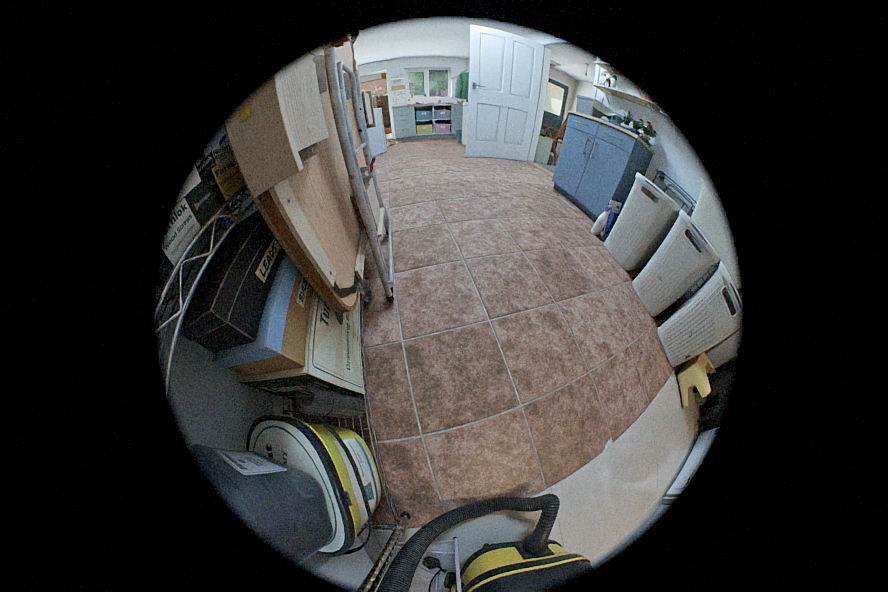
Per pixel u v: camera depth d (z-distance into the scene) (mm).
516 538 268
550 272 819
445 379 575
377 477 321
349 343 444
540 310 707
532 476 398
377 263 594
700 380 281
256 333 162
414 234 951
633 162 568
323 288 300
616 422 448
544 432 473
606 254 940
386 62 1277
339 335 395
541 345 630
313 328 288
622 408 472
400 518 301
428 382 569
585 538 190
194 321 77
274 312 189
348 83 233
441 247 891
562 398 526
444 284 770
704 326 288
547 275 808
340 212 386
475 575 122
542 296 743
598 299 742
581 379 555
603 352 603
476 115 1405
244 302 145
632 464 329
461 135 2399
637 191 549
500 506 323
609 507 250
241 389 282
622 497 255
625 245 798
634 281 791
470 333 658
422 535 206
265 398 372
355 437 354
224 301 107
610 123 490
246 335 143
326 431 274
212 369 192
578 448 426
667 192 505
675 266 453
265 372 220
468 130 1583
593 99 457
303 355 245
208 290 100
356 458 282
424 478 410
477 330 664
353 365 433
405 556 128
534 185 1445
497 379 573
